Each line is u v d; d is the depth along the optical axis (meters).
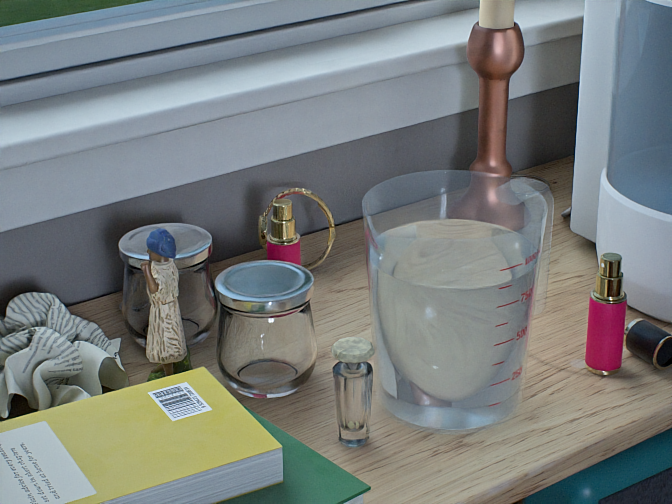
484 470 0.869
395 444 0.898
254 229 1.190
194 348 1.020
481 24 1.158
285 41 1.213
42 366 0.922
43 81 1.085
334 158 1.218
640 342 0.985
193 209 1.144
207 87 1.107
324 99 1.174
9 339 0.951
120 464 0.774
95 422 0.815
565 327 1.046
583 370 0.985
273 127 1.151
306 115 1.168
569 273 1.133
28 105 1.070
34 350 0.929
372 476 0.864
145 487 0.752
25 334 0.958
